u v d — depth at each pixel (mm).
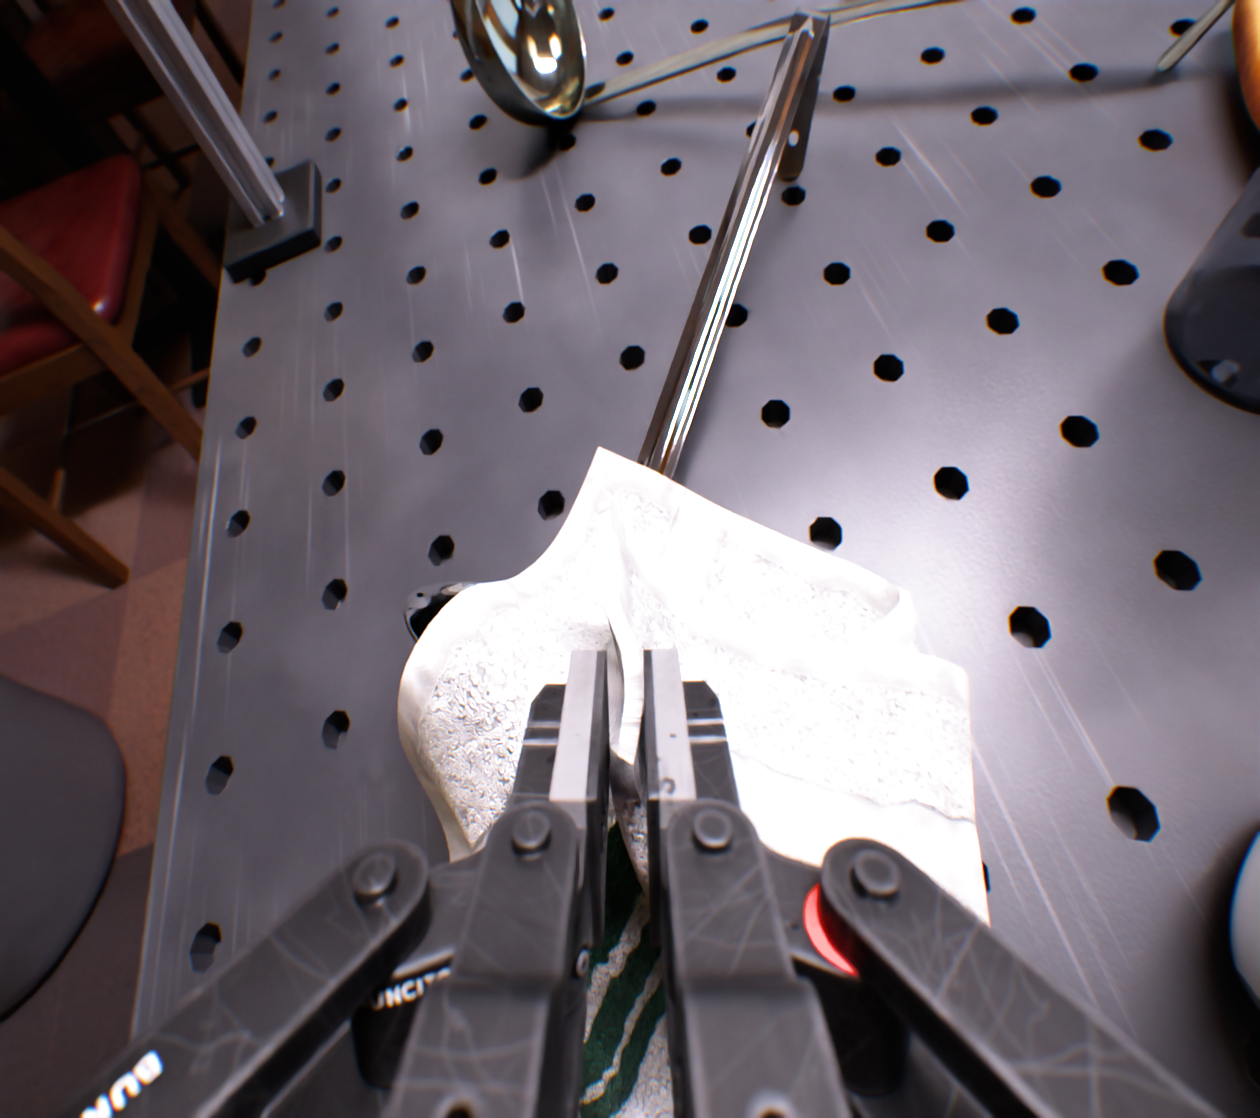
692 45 380
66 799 1017
